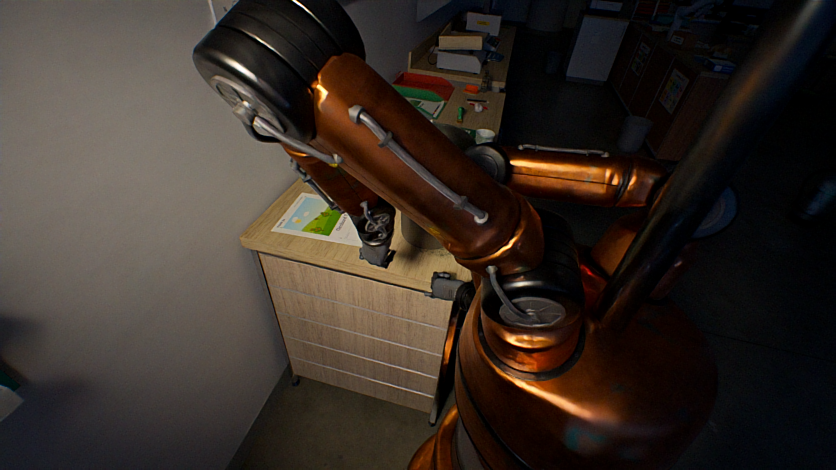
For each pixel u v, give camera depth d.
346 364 1.337
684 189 0.384
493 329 0.453
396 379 1.313
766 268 2.422
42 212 0.551
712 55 3.300
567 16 9.039
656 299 0.584
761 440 1.527
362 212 0.507
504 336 0.441
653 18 4.711
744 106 0.323
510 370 0.498
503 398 0.525
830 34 0.279
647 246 0.436
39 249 0.557
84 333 0.652
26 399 0.582
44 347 0.592
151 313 0.787
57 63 0.530
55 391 0.624
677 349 0.507
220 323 1.028
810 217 2.807
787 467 1.451
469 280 0.946
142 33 0.643
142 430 0.830
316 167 0.386
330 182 0.418
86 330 0.655
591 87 5.485
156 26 0.665
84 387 0.673
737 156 0.346
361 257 0.739
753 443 1.514
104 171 0.628
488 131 1.470
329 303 1.125
